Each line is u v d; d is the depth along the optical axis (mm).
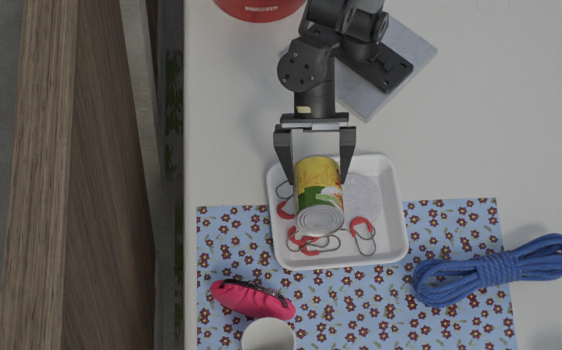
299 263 2021
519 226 2082
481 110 2192
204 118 2172
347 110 2186
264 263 2038
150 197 2500
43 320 1120
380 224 2072
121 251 1906
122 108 1967
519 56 2249
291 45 1787
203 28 2264
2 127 3029
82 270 1407
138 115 2239
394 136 2162
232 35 2258
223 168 2124
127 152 2049
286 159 1898
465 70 2232
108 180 1731
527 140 2164
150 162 2383
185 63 2231
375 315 1998
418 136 2163
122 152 1966
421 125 2174
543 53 2254
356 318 1995
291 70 1793
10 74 3104
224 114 2176
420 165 2135
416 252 2054
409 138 2161
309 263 2018
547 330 1993
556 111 2194
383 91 2183
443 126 2174
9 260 1148
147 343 2384
